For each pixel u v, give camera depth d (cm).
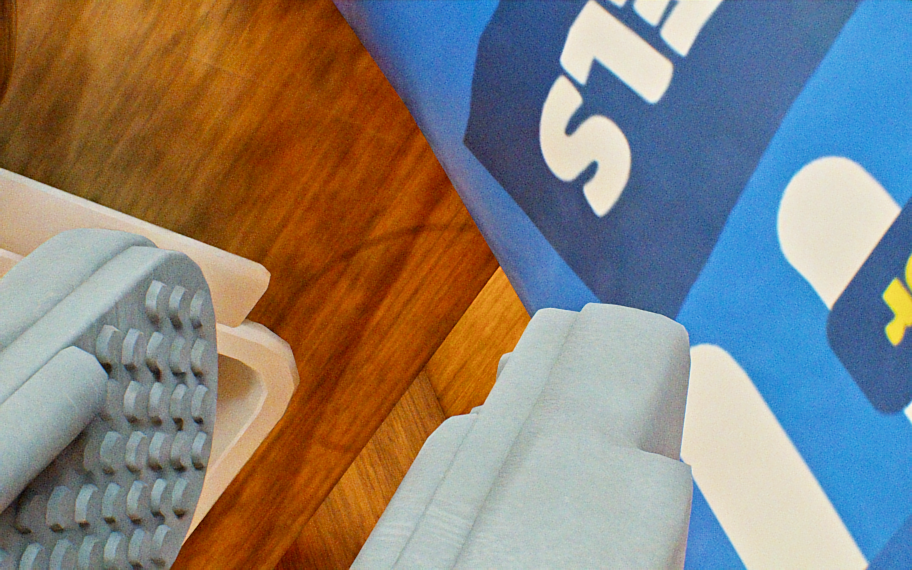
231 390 40.3
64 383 11.2
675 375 12.2
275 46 38.1
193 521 41.0
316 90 39.2
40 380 11.1
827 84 22.1
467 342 71.9
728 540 22.9
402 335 44.8
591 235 25.1
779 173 22.7
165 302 13.0
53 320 11.9
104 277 12.6
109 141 38.3
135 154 38.8
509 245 26.7
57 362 11.4
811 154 22.3
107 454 12.4
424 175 41.7
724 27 23.1
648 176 24.1
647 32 23.8
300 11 37.7
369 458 65.5
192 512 14.5
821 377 22.0
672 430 12.1
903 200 21.3
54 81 36.9
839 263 22.1
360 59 39.0
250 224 41.0
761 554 22.4
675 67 23.6
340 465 47.2
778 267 22.8
